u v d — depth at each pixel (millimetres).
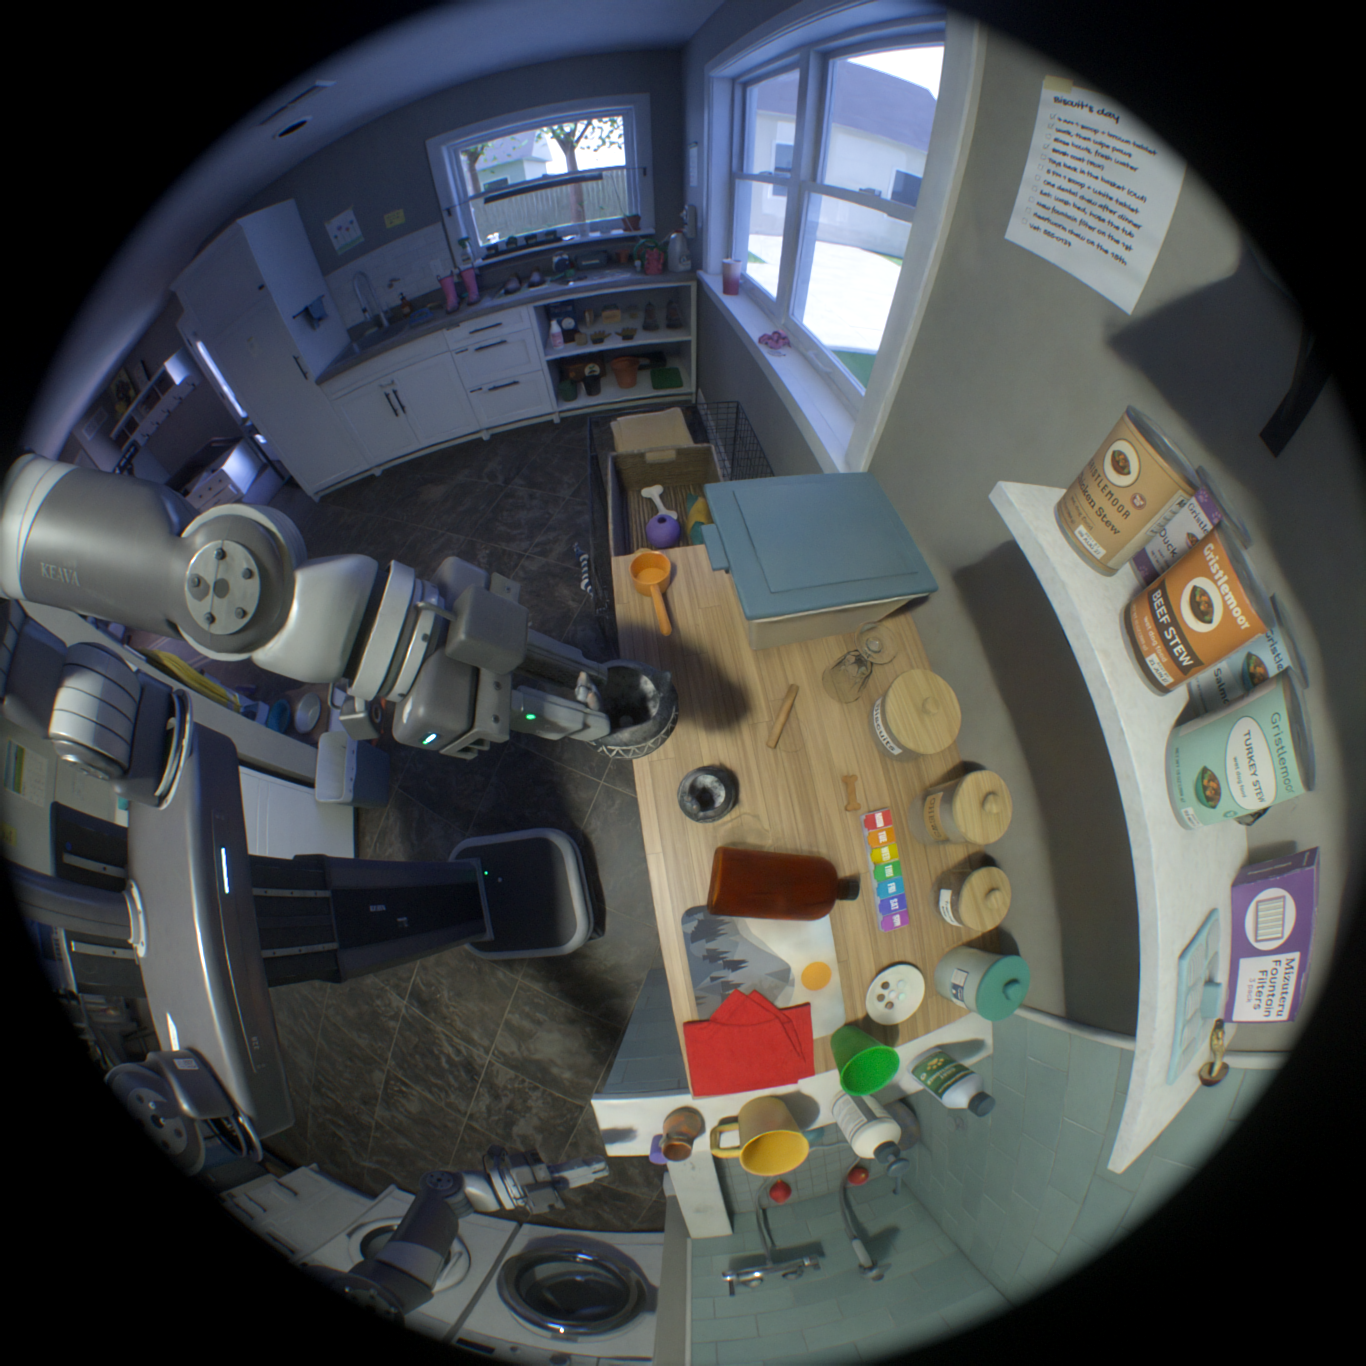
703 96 602
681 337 1952
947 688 575
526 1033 1098
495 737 189
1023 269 231
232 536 90
